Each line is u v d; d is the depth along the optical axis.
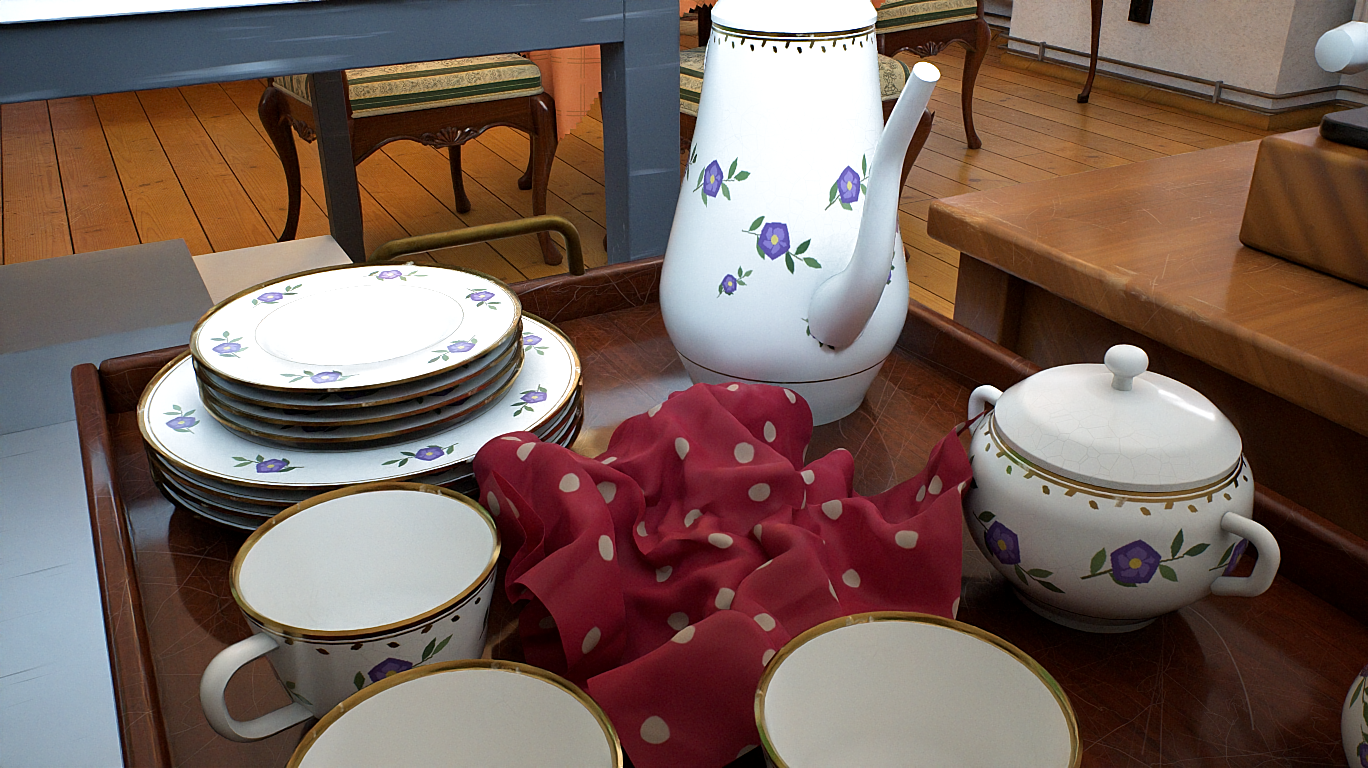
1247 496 0.404
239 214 2.947
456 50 0.810
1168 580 0.394
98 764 0.933
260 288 0.553
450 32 0.803
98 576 0.425
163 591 0.458
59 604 1.121
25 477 1.335
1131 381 0.416
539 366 0.543
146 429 0.488
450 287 0.555
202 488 0.457
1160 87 3.957
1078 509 0.394
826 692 0.347
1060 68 4.364
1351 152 0.549
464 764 0.335
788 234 0.521
